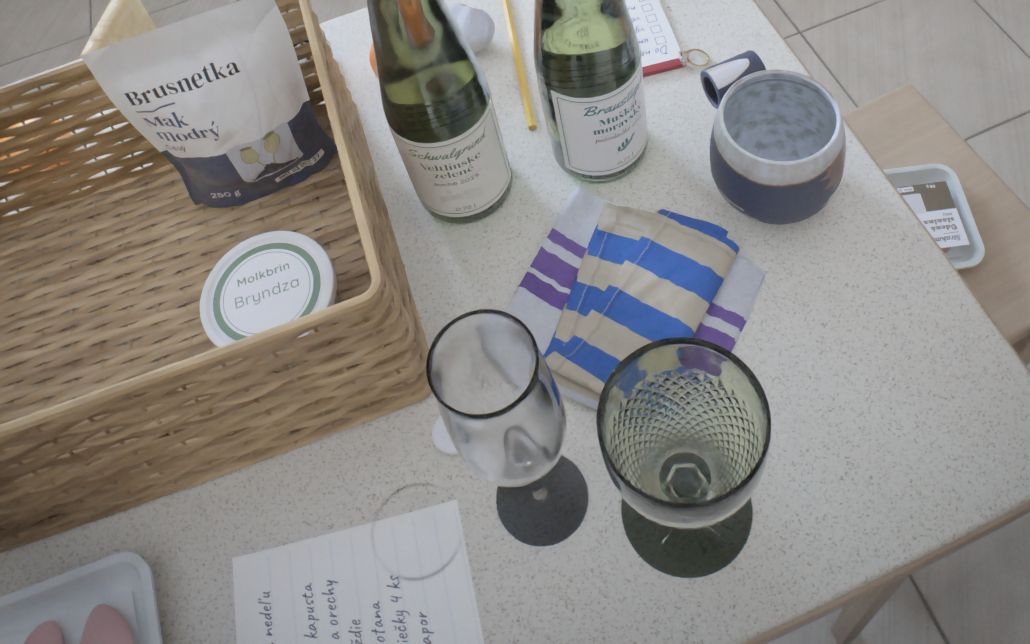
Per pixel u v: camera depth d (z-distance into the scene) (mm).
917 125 1074
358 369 579
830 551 535
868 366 608
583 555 555
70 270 744
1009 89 1616
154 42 650
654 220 695
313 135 755
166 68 664
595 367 618
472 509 583
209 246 742
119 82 659
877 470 562
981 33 1710
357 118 789
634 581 540
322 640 540
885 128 1078
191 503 608
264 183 750
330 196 762
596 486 582
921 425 576
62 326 710
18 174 753
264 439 604
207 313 643
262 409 573
